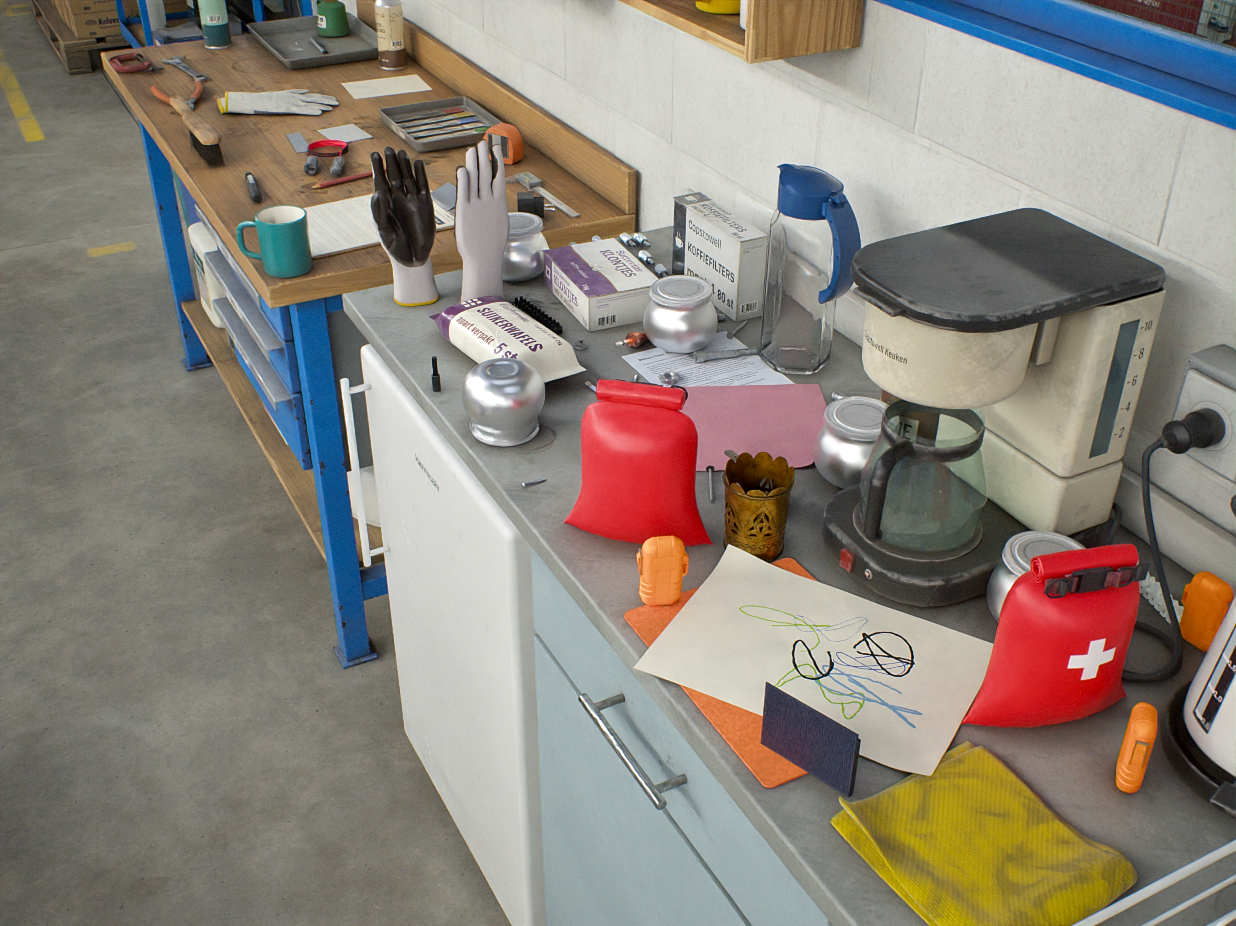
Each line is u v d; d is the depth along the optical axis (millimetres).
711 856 1280
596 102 2401
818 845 1075
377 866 2176
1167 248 1338
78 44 5841
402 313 1890
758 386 1713
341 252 2185
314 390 2255
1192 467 1383
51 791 2310
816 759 1123
